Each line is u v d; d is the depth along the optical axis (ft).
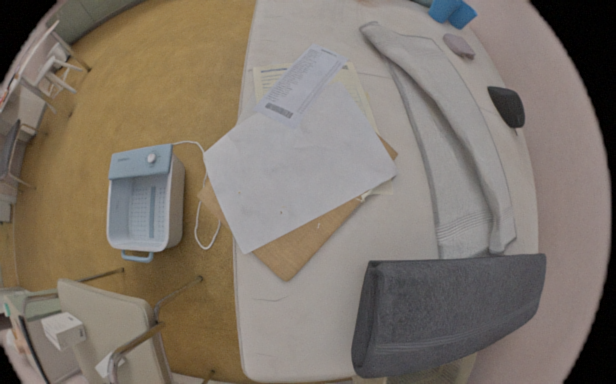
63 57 2.813
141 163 2.322
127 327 1.336
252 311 0.823
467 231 0.865
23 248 2.595
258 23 0.955
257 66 0.914
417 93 0.912
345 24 0.967
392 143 0.901
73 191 2.851
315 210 0.847
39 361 0.563
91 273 2.749
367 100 0.912
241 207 0.836
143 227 2.777
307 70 0.912
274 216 0.838
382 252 0.860
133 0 2.983
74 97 3.023
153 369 1.322
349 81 0.918
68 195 2.837
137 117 3.015
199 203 2.915
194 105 3.058
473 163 0.868
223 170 0.862
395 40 0.867
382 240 0.864
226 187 0.851
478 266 0.630
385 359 0.614
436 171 0.876
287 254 0.833
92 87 3.055
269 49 0.926
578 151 0.472
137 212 2.791
